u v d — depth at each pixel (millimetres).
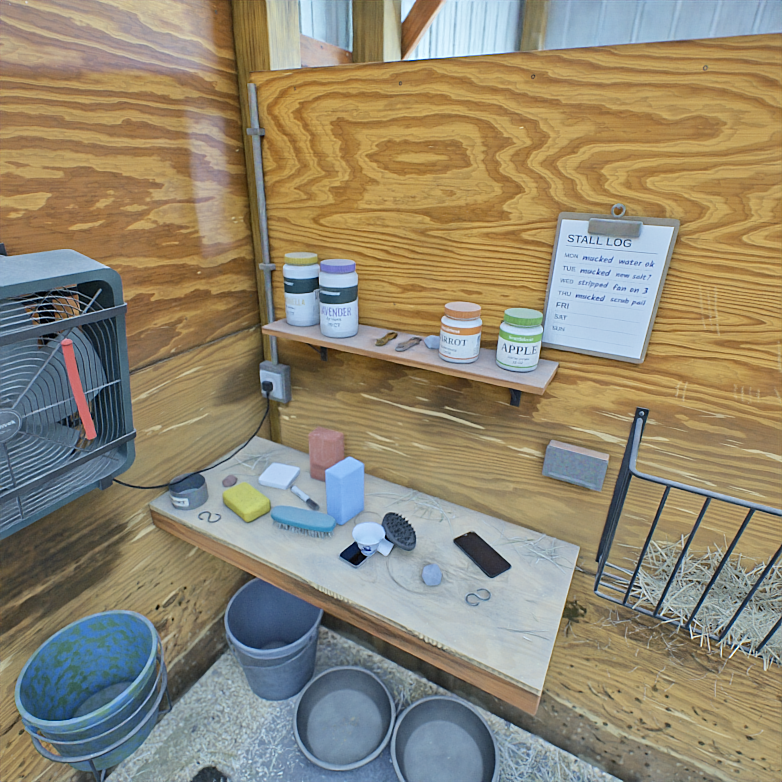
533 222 1083
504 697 1024
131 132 1169
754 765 1324
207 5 1268
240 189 1500
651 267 991
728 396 1026
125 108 1144
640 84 906
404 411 1448
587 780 1582
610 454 1195
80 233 1118
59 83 1015
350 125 1202
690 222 947
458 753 1639
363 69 1137
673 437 1110
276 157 1336
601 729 1540
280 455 1706
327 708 1764
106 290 964
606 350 1093
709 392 1040
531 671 1001
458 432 1384
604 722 1523
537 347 1091
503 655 1032
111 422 1145
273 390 1618
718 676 1277
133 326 1287
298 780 1565
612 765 1574
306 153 1288
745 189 889
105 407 1056
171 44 1207
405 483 1552
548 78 971
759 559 1118
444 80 1063
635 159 952
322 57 1717
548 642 1062
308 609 1867
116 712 1116
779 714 1235
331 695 1807
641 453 1158
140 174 1211
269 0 1290
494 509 1423
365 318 1392
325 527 1310
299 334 1315
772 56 810
